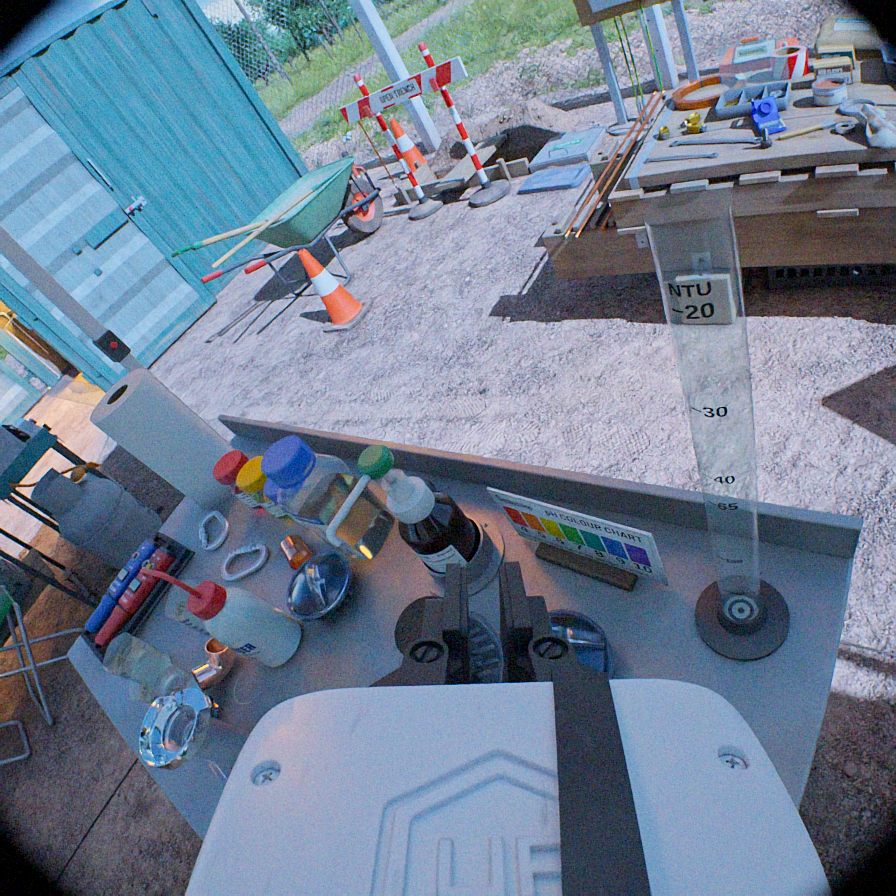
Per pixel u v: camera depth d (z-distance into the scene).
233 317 3.920
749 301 1.669
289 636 0.569
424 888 0.066
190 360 3.747
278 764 0.089
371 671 0.521
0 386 5.111
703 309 0.177
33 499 1.881
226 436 2.703
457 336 2.321
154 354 4.094
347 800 0.080
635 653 0.421
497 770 0.084
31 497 1.912
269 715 0.101
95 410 0.743
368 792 0.081
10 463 1.976
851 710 0.881
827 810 0.797
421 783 0.082
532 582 0.506
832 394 1.319
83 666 0.738
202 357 3.664
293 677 0.558
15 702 2.071
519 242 2.632
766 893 0.059
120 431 0.719
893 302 1.400
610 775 0.078
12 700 2.091
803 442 1.276
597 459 1.541
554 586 0.493
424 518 0.480
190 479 0.802
